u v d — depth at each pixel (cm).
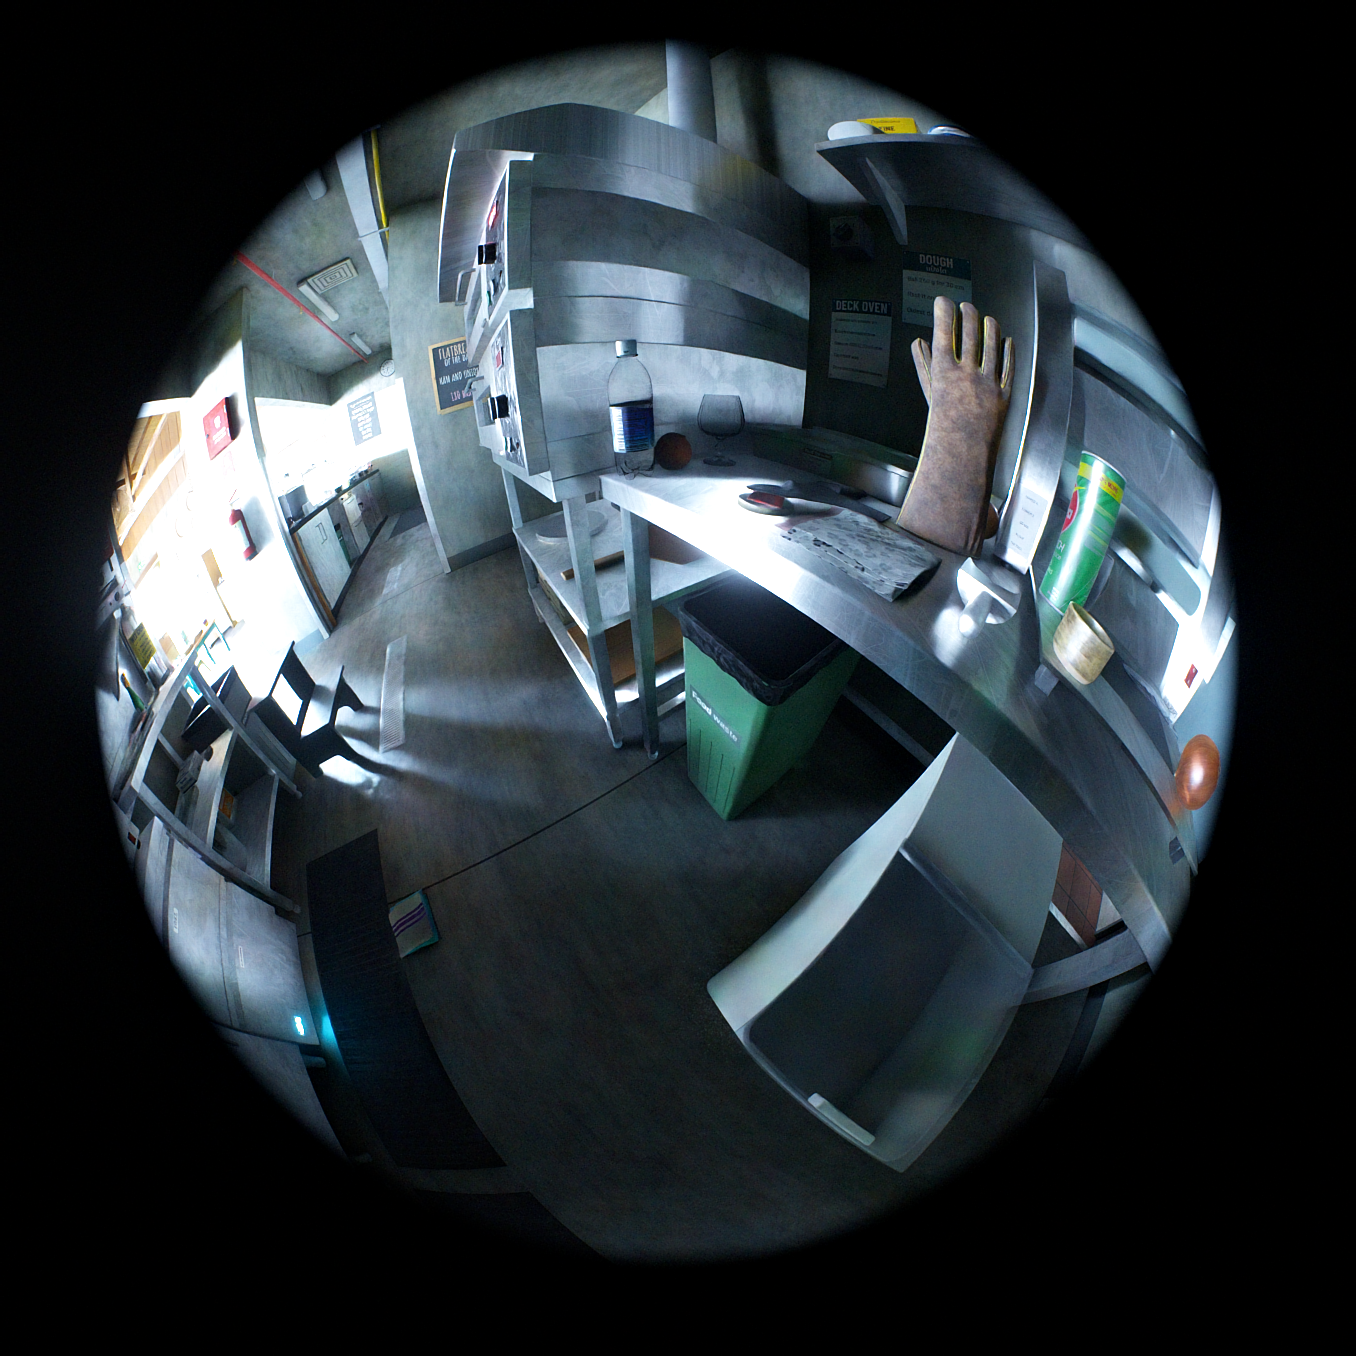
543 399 43.8
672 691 132.4
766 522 35.4
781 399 71.4
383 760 102.9
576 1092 34.0
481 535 223.1
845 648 61.1
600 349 43.3
